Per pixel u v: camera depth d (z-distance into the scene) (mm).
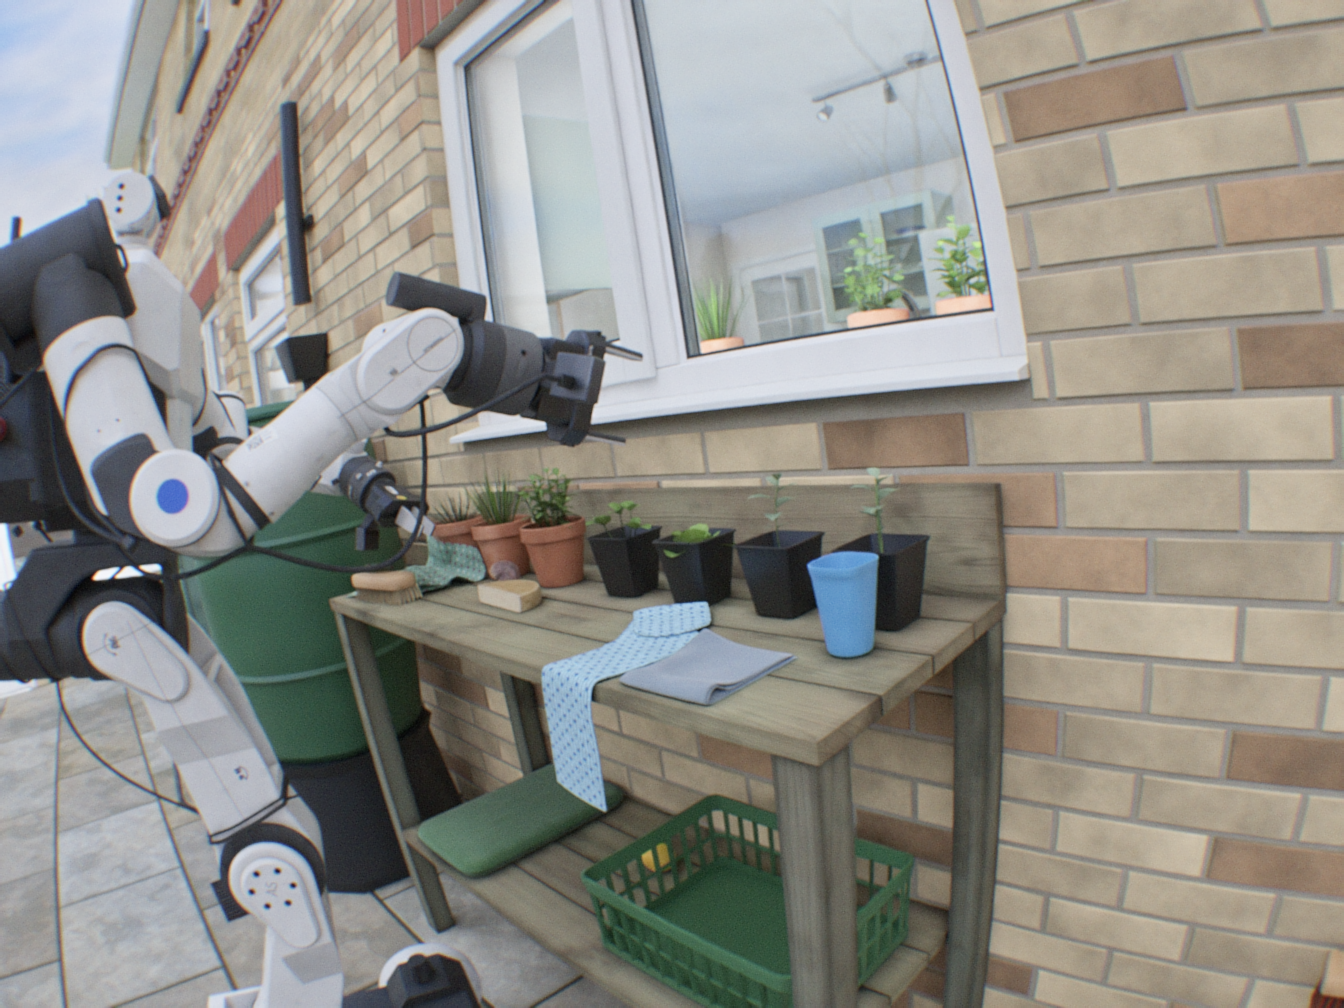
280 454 593
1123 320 707
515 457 1606
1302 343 562
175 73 4172
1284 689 629
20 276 484
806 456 1068
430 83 1643
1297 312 560
